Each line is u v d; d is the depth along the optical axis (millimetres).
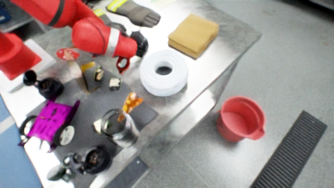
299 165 1218
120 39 449
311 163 1227
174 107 557
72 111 541
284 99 1501
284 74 1639
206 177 1205
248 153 1279
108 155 461
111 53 448
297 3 2205
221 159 1264
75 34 404
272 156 1259
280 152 1270
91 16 459
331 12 2087
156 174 1227
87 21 420
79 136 517
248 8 2191
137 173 988
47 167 475
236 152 1286
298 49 1797
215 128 1388
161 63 611
